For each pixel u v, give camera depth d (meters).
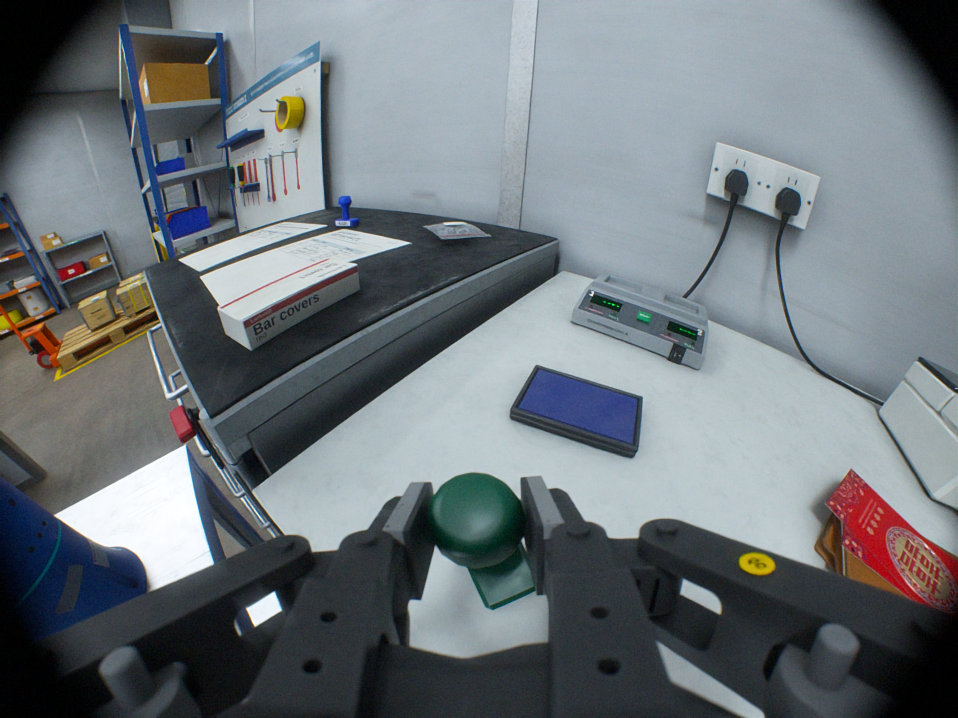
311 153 0.795
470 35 0.454
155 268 0.460
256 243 0.530
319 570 0.055
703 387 0.328
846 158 0.247
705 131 0.361
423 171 0.691
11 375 1.263
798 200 0.290
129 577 0.195
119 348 1.766
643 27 0.314
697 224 0.447
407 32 0.503
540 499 0.084
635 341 0.387
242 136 0.892
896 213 0.230
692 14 0.264
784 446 0.249
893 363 0.304
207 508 0.351
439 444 0.250
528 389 0.292
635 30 0.323
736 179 0.333
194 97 0.870
